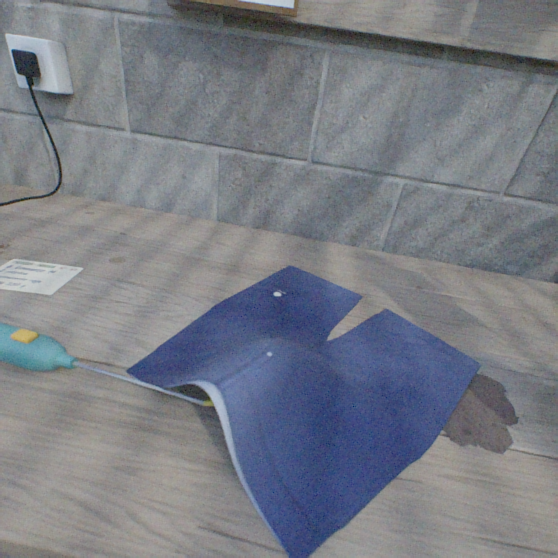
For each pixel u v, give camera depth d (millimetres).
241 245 615
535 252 676
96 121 662
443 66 537
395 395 337
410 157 615
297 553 209
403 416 314
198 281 482
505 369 405
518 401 360
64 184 749
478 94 549
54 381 298
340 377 328
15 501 214
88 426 265
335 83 570
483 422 324
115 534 207
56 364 296
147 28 566
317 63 559
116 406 285
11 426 257
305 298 478
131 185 726
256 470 240
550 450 309
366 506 242
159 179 709
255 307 439
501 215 647
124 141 677
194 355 339
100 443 255
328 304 473
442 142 594
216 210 734
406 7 488
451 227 674
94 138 682
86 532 205
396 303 508
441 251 704
